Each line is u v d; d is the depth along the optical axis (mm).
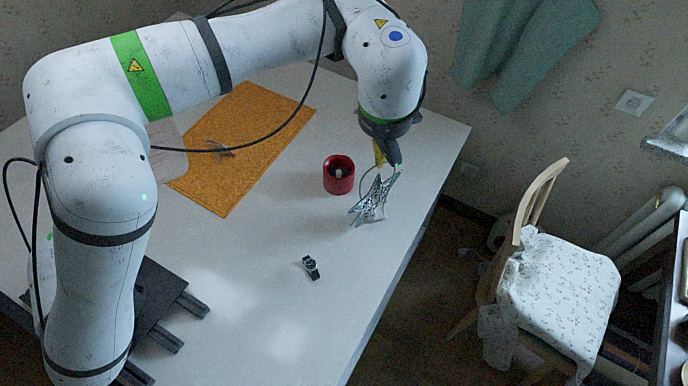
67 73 486
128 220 434
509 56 1372
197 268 1033
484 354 1592
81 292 501
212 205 1139
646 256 1431
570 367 1296
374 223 1122
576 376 1211
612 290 1315
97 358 605
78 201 405
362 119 709
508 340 1404
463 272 1961
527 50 1235
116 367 673
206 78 562
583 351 1193
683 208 1359
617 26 1170
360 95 661
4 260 1033
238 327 950
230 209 1133
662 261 1383
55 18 1574
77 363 598
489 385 1673
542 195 1337
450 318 1830
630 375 1585
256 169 1216
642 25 1137
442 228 2101
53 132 447
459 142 1305
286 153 1261
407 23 1516
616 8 1140
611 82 1289
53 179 428
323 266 1044
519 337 1352
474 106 1626
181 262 1041
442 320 1824
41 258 732
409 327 1802
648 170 1437
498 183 1861
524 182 1776
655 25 1121
